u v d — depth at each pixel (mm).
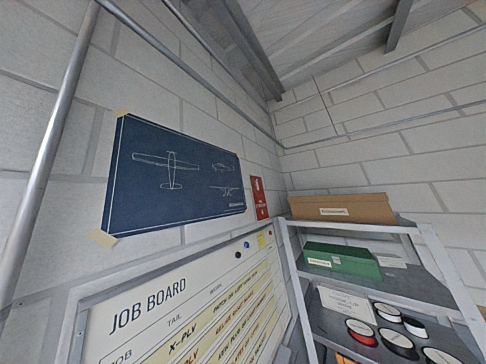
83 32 281
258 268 517
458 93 707
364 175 869
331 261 665
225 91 773
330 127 1026
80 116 256
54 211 203
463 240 629
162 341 245
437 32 788
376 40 897
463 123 683
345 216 642
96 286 214
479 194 625
